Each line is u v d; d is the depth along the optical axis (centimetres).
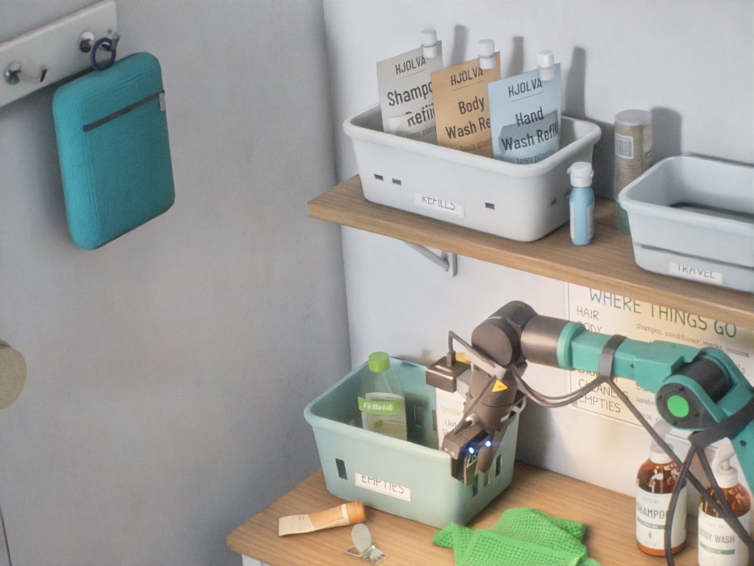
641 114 244.5
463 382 245.3
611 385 229.8
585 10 250.2
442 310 285.2
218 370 275.5
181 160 259.9
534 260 244.0
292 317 286.5
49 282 244.9
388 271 288.8
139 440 265.1
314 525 273.1
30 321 243.7
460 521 270.5
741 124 242.6
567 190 249.5
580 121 253.7
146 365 263.0
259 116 270.8
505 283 276.0
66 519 256.7
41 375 247.3
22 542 250.8
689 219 229.7
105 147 237.5
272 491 291.6
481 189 247.7
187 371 270.1
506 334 235.2
